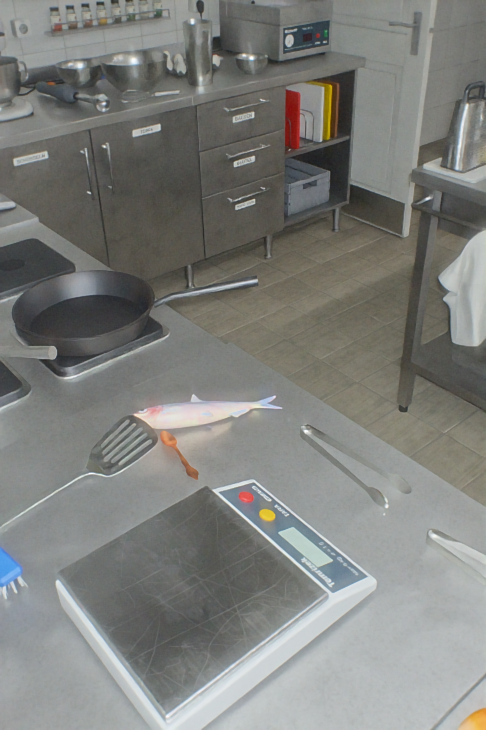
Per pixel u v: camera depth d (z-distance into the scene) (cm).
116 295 144.3
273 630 72.6
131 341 130.9
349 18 351.4
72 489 99.6
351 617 81.3
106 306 140.9
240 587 77.2
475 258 188.8
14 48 299.4
